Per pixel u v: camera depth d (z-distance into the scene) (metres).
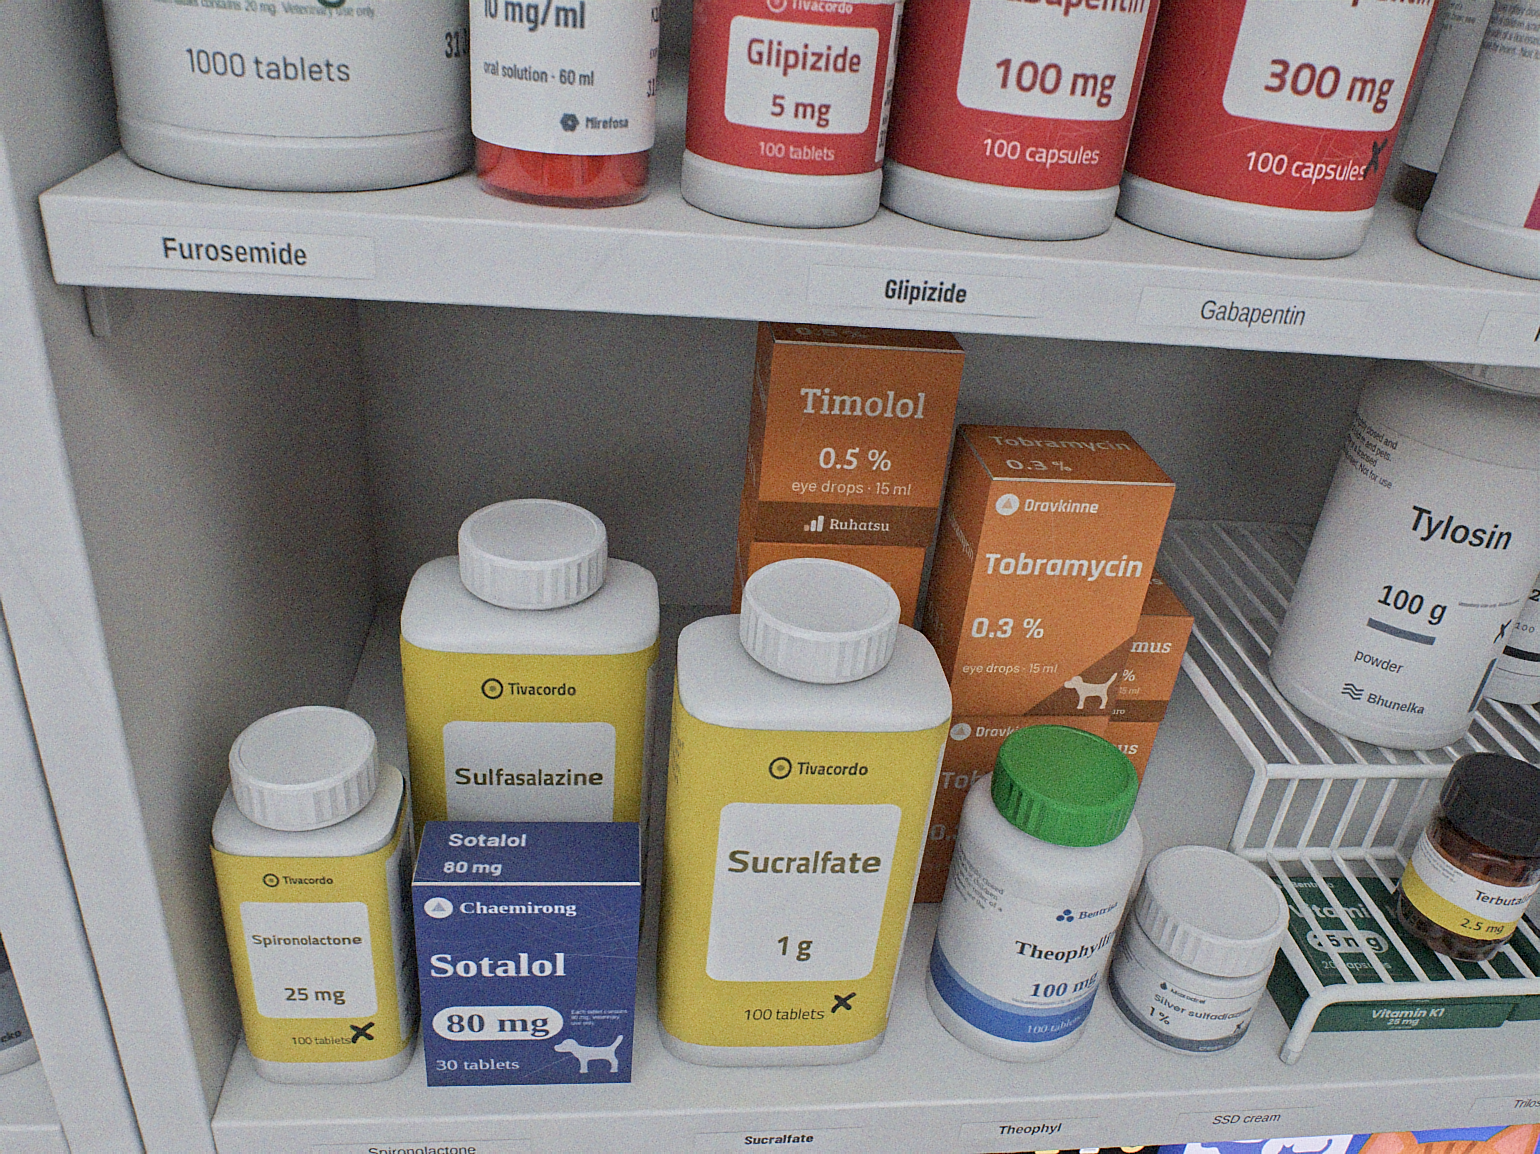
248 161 0.230
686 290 0.242
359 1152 0.352
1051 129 0.245
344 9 0.223
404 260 0.233
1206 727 0.559
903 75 0.256
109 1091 0.329
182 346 0.305
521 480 0.568
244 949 0.326
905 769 0.320
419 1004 0.375
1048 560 0.374
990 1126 0.378
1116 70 0.244
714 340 0.544
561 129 0.235
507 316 0.528
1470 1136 0.637
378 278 0.234
